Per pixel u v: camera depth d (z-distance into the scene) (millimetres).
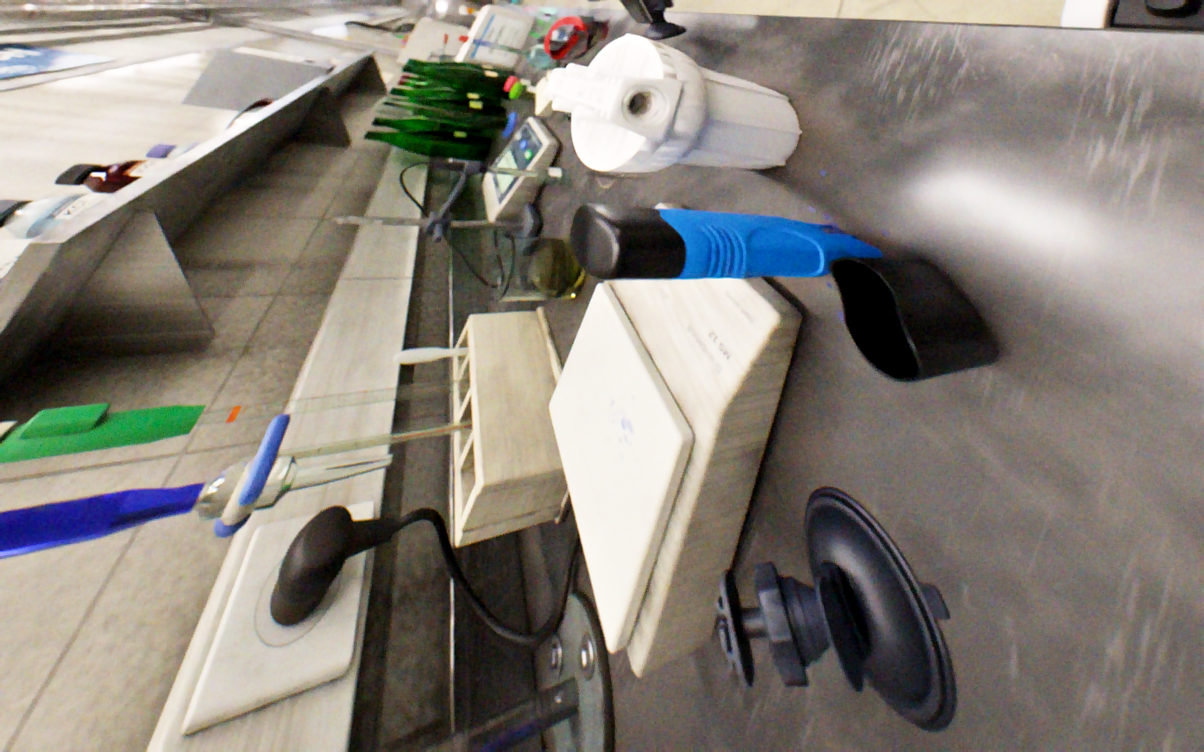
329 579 245
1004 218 178
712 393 202
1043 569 132
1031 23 838
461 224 528
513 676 258
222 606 242
